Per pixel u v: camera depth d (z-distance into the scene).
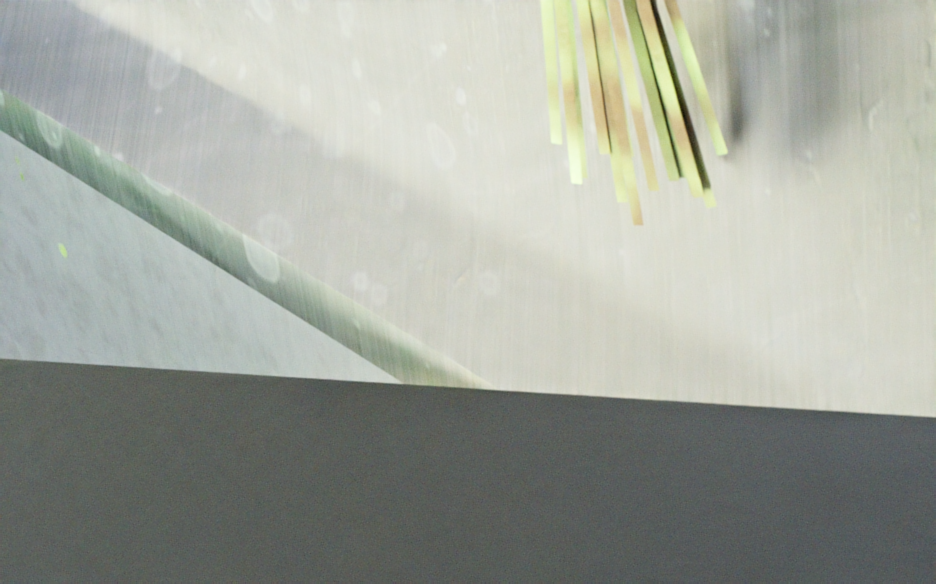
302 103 0.352
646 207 0.297
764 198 0.277
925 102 0.248
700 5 0.271
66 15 0.394
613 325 0.302
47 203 0.452
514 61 0.306
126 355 0.454
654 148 0.290
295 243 0.339
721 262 0.289
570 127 0.275
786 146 0.270
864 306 0.271
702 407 0.061
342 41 0.337
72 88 0.383
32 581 0.053
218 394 0.061
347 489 0.057
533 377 0.304
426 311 0.319
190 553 0.054
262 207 0.346
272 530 0.055
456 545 0.054
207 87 0.367
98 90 0.379
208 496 0.056
